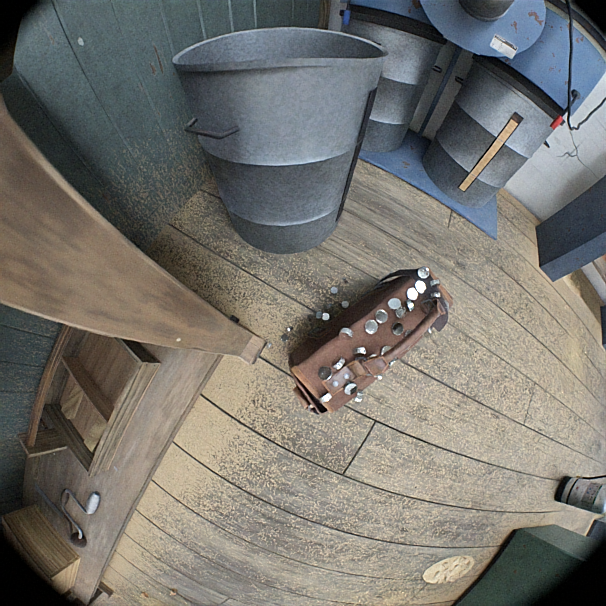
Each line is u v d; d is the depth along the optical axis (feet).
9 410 0.797
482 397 2.086
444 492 1.662
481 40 0.712
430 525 1.484
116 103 1.103
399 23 1.190
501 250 2.864
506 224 3.095
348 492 1.723
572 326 2.460
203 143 1.368
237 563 1.254
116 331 0.484
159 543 1.212
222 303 2.369
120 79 0.963
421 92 2.203
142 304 0.554
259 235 2.259
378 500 1.677
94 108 0.947
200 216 2.747
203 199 2.849
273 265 2.546
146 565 0.960
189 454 1.790
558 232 2.447
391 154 3.248
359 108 1.104
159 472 1.644
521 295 2.603
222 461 1.790
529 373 2.173
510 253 2.865
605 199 1.253
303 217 1.970
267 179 1.470
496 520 1.341
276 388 2.102
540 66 0.646
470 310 2.474
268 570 1.242
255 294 2.422
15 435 0.802
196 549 1.275
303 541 1.461
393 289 1.492
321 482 1.765
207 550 1.293
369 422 2.010
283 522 1.559
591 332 2.427
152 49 0.974
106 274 0.389
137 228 2.235
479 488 1.624
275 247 2.446
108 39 0.573
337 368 1.164
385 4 1.012
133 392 1.195
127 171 1.690
